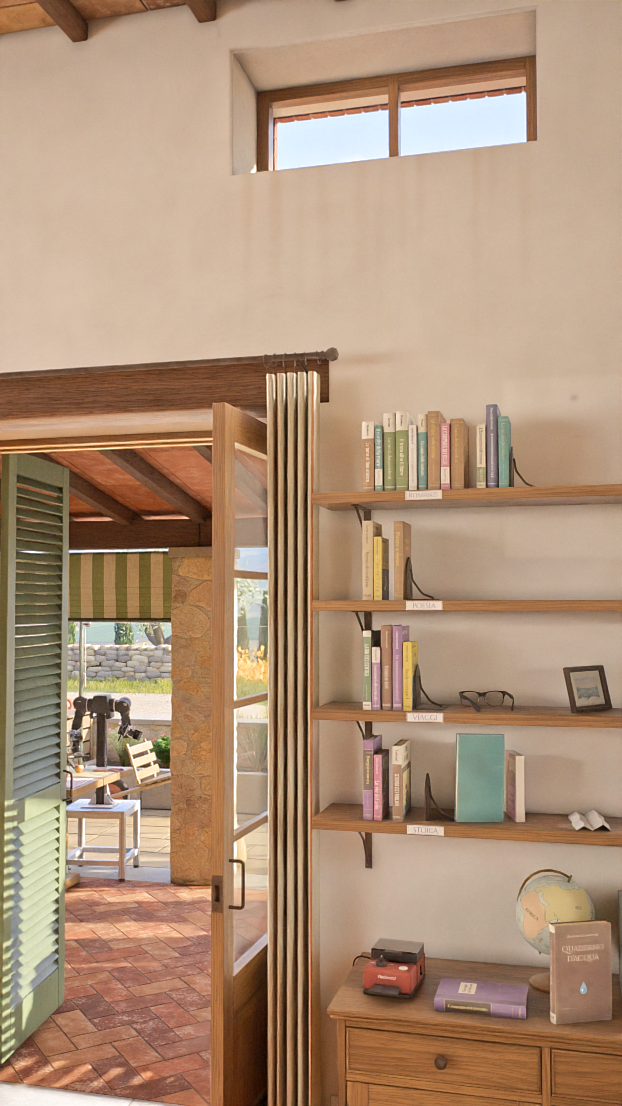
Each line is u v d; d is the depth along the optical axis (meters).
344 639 3.260
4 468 4.259
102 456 6.033
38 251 3.601
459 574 3.176
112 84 3.556
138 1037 4.446
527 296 3.161
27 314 3.601
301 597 3.170
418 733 3.187
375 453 3.029
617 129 3.114
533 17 3.252
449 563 3.186
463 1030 2.646
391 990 2.776
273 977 3.142
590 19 3.149
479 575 3.161
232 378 3.391
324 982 3.228
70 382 3.541
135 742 9.856
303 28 3.386
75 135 3.584
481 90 3.714
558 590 3.099
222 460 3.130
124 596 7.242
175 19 3.506
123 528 7.181
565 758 3.072
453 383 3.207
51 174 3.601
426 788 2.988
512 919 3.090
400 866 3.183
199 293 3.439
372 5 3.329
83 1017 4.661
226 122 3.441
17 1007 4.292
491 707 3.057
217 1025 3.055
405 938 3.169
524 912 2.864
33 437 3.996
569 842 2.819
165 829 8.552
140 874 7.127
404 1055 2.699
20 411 3.585
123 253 3.517
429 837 3.164
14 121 3.648
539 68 3.184
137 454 5.947
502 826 2.896
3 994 4.163
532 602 2.872
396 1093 2.700
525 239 3.170
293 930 3.136
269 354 3.366
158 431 3.861
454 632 3.173
